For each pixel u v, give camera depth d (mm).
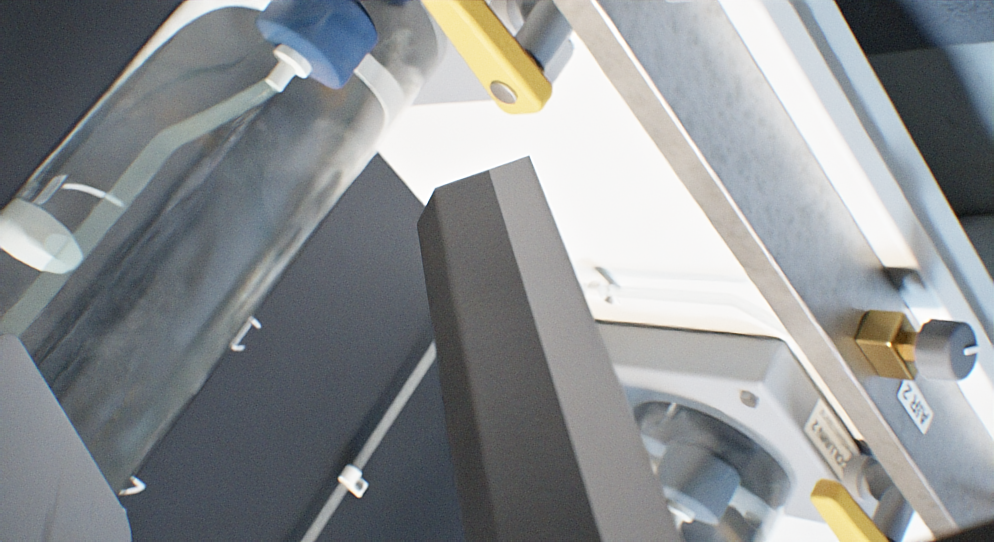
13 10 631
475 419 68
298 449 743
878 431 622
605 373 67
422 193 786
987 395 649
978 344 635
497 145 699
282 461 736
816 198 572
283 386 735
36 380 100
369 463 775
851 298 592
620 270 737
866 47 877
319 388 751
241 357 717
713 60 524
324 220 749
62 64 647
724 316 719
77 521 99
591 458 61
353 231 762
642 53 497
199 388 701
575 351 70
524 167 95
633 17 494
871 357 597
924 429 634
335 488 760
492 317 77
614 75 509
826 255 578
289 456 739
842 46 575
